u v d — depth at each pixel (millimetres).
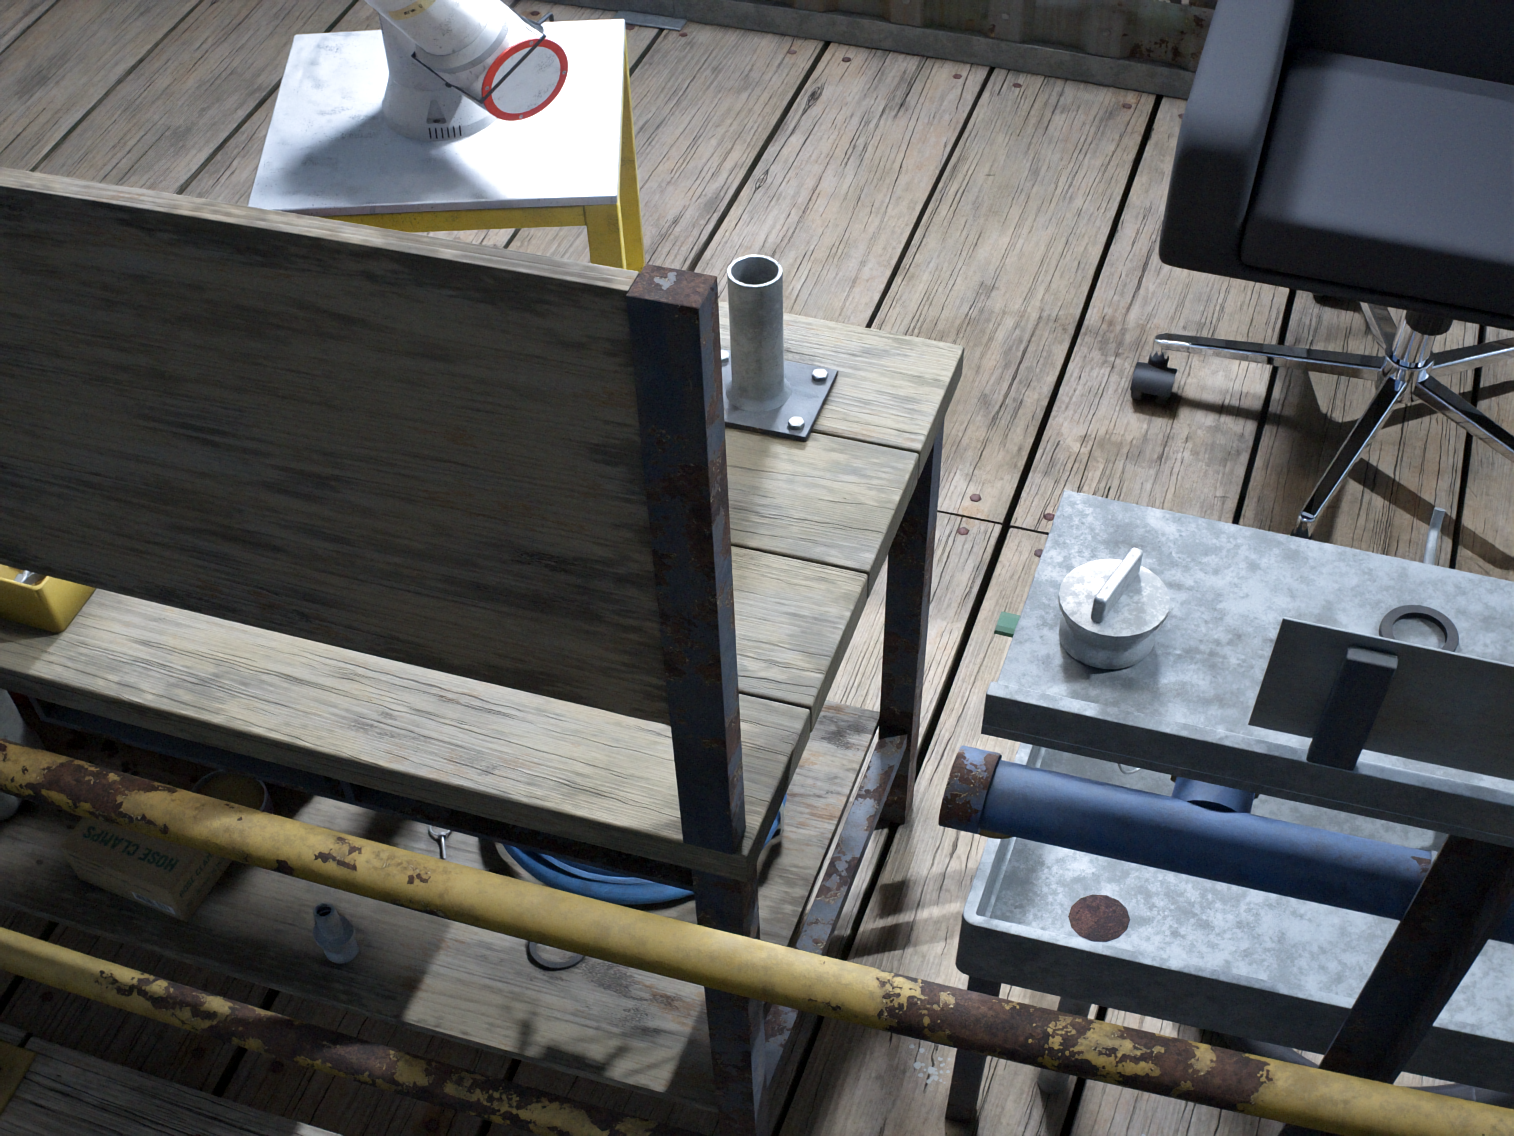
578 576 1290
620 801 1561
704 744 1405
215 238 1125
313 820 2284
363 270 1110
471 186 2359
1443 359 2942
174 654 1669
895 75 3705
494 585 1328
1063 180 3473
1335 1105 1179
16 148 3621
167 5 3952
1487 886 1349
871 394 1871
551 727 1612
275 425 1256
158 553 1430
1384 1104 1176
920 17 3679
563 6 3893
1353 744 1191
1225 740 1233
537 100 2289
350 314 1145
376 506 1295
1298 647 1153
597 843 1579
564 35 2581
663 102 3653
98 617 1699
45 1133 2108
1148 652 1323
